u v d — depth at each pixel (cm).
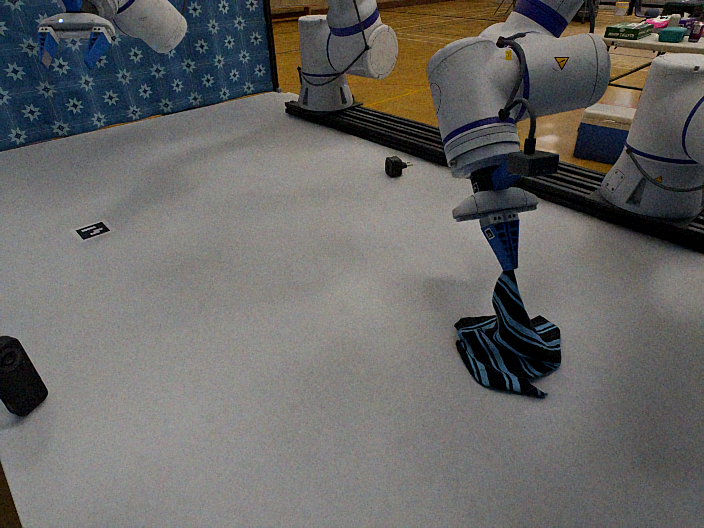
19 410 59.8
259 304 80.1
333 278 86.2
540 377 65.5
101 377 66.6
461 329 73.0
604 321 75.2
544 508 50.1
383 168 129.7
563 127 396.3
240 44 187.8
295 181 123.1
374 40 138.0
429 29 907.4
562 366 67.2
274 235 99.6
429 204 110.9
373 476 53.5
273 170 129.6
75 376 66.9
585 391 63.3
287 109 174.7
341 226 102.5
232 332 74.2
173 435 58.4
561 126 398.6
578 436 57.5
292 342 72.1
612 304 78.8
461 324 74.6
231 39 183.9
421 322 75.6
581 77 61.0
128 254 94.1
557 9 68.6
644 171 89.9
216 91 187.0
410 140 136.8
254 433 58.5
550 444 56.6
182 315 77.9
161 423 59.9
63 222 105.8
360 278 86.0
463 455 55.6
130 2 91.4
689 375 65.5
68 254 94.4
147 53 165.2
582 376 65.6
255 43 191.4
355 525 48.9
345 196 115.1
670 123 85.2
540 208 108.4
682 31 306.8
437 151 130.0
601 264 88.8
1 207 112.6
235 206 111.4
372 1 134.3
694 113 80.1
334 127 158.7
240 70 192.2
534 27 69.9
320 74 156.7
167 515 50.1
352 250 94.2
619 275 85.7
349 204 111.4
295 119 169.3
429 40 794.8
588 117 321.4
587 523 48.8
